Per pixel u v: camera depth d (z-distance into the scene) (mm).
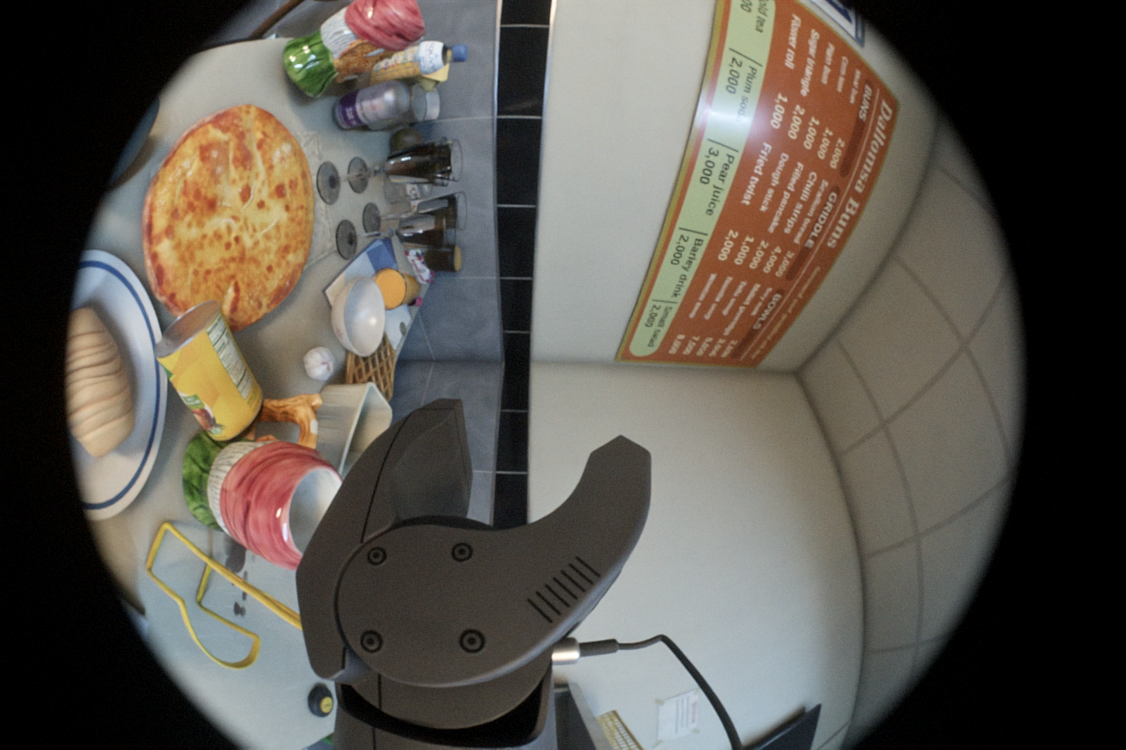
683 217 697
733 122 437
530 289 929
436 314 1000
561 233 772
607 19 272
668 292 929
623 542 65
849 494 847
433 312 992
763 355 1206
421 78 290
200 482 110
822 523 803
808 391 1248
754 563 743
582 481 85
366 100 223
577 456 998
